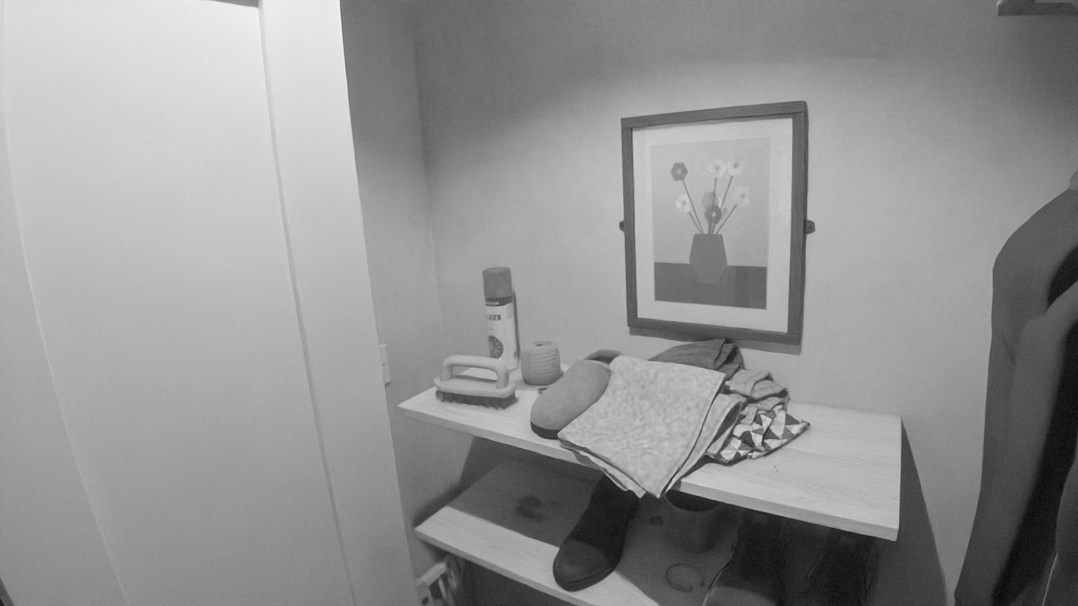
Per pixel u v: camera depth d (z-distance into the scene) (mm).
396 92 1143
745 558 782
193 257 510
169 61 473
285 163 579
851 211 786
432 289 1273
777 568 775
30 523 376
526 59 1028
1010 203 671
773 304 871
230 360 548
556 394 840
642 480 675
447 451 1352
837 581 710
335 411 655
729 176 867
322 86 612
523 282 1144
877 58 723
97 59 418
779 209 836
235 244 547
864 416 809
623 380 817
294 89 581
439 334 1302
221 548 541
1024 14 587
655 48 892
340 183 644
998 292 571
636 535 967
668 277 959
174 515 498
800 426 771
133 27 440
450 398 958
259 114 559
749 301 891
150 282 475
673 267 950
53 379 398
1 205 357
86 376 429
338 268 649
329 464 651
